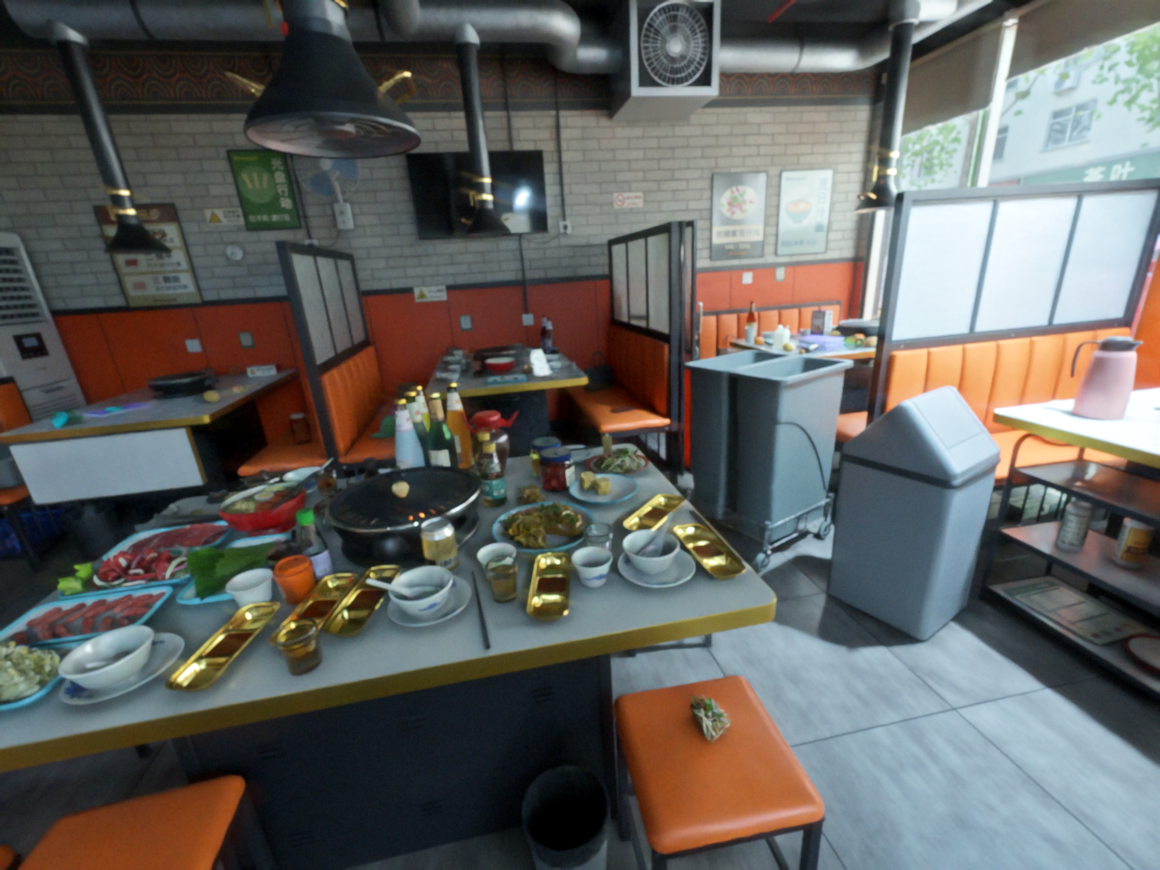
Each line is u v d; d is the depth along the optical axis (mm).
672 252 2749
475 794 1172
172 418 2538
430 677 797
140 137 3304
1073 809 1242
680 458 3143
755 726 1004
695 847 843
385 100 881
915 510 1693
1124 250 2363
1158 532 1710
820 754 1413
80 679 746
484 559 1020
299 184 3543
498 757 1151
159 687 788
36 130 3200
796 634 1865
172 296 3602
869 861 1161
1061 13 2795
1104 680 1595
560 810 1194
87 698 757
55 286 3465
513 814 1214
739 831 843
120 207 2795
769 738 979
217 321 3707
